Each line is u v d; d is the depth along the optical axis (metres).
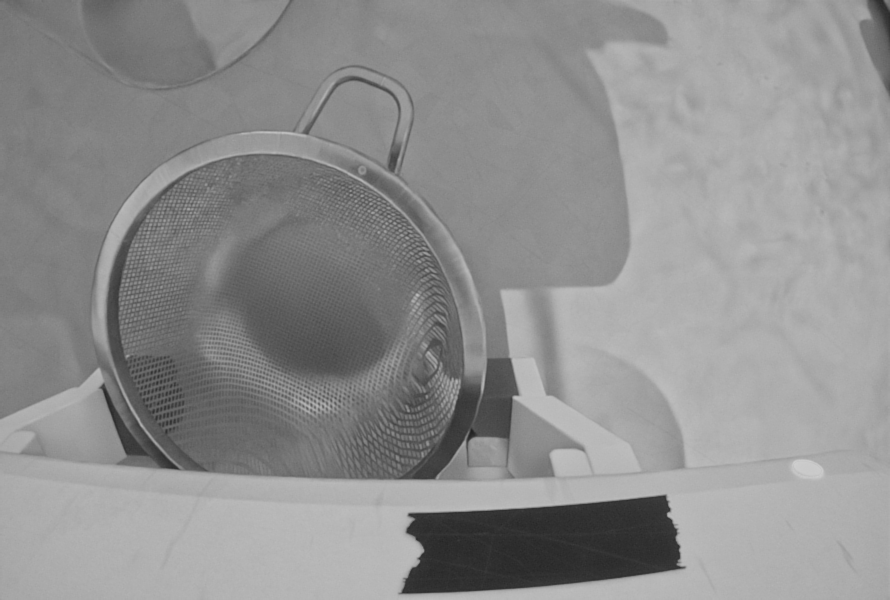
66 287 0.119
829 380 0.130
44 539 0.050
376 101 0.121
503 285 0.124
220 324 0.121
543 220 0.124
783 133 0.127
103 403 0.096
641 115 0.125
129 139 0.118
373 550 0.053
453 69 0.122
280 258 0.121
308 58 0.120
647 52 0.124
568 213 0.124
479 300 0.081
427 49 0.121
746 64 0.126
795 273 0.128
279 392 0.120
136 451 0.103
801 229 0.128
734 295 0.127
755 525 0.054
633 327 0.126
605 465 0.077
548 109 0.123
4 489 0.056
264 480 0.064
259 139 0.075
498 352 0.125
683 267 0.126
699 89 0.125
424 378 0.113
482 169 0.123
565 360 0.125
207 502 0.058
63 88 0.117
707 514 0.056
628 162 0.125
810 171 0.128
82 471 0.062
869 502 0.055
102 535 0.052
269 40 0.119
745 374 0.128
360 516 0.058
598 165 0.124
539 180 0.124
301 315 0.120
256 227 0.121
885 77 0.128
